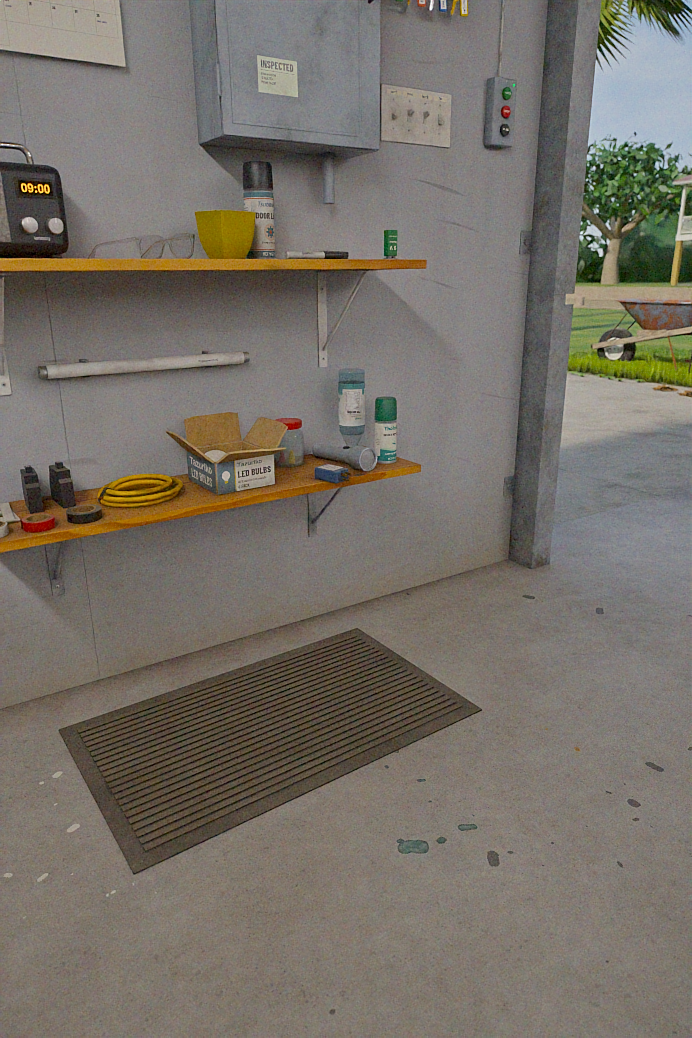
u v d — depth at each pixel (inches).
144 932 39.25
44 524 48.84
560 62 70.42
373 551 77.33
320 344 66.71
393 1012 34.87
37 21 47.86
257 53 52.14
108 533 60.66
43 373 52.95
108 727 56.63
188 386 61.00
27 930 39.44
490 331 77.95
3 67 47.97
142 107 53.24
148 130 53.88
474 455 81.71
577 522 102.73
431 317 73.08
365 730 56.16
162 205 55.88
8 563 56.86
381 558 78.24
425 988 36.02
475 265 74.36
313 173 61.95
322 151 59.65
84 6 49.09
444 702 59.72
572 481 122.83
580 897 41.17
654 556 90.21
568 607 76.74
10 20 47.05
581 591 80.55
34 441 55.44
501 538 88.08
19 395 53.98
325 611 75.95
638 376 234.38
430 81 65.72
